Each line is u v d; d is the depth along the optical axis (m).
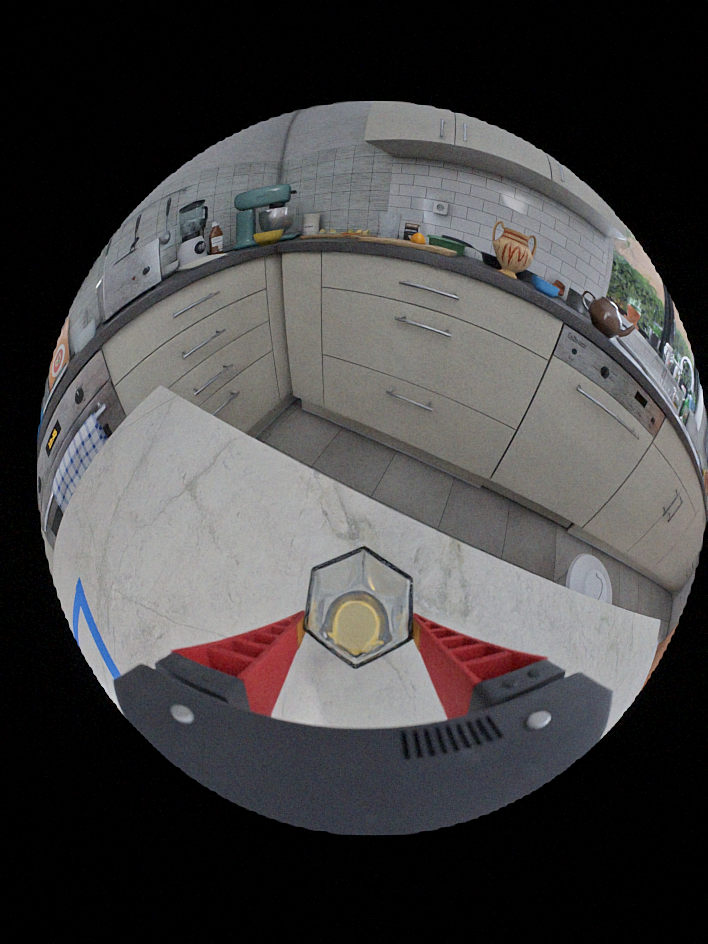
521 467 0.966
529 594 0.241
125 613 0.161
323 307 0.913
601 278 0.595
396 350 0.913
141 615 0.171
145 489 0.275
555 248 0.667
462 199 0.731
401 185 0.785
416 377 0.951
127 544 0.218
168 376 0.630
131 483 0.276
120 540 0.217
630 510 0.723
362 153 0.655
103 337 0.294
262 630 0.105
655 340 0.522
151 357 0.530
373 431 1.342
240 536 0.261
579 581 0.602
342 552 0.265
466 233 0.867
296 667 0.187
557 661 0.184
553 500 0.970
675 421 0.351
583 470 0.799
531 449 0.890
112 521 0.229
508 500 1.206
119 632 0.139
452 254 0.652
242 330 0.867
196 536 0.251
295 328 1.043
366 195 0.888
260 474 0.316
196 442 0.340
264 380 1.130
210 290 0.627
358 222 1.033
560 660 0.184
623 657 0.148
